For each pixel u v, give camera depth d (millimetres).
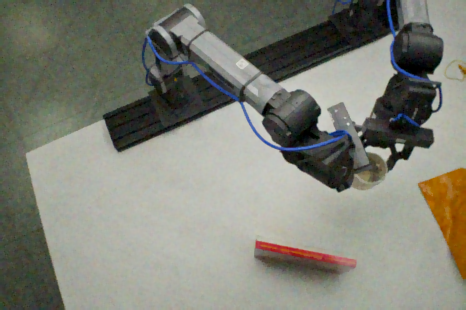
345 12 1116
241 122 1030
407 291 816
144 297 846
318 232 887
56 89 2190
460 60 1077
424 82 548
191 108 1005
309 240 880
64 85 2199
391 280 829
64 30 2396
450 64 1075
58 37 2373
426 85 561
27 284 1706
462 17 1152
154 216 928
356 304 813
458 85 1042
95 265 883
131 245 899
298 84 1073
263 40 2257
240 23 2327
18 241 1800
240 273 857
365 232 880
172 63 620
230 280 852
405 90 567
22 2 2552
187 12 610
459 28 1133
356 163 553
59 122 2088
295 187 939
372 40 1114
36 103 2156
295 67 1051
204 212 924
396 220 888
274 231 894
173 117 996
